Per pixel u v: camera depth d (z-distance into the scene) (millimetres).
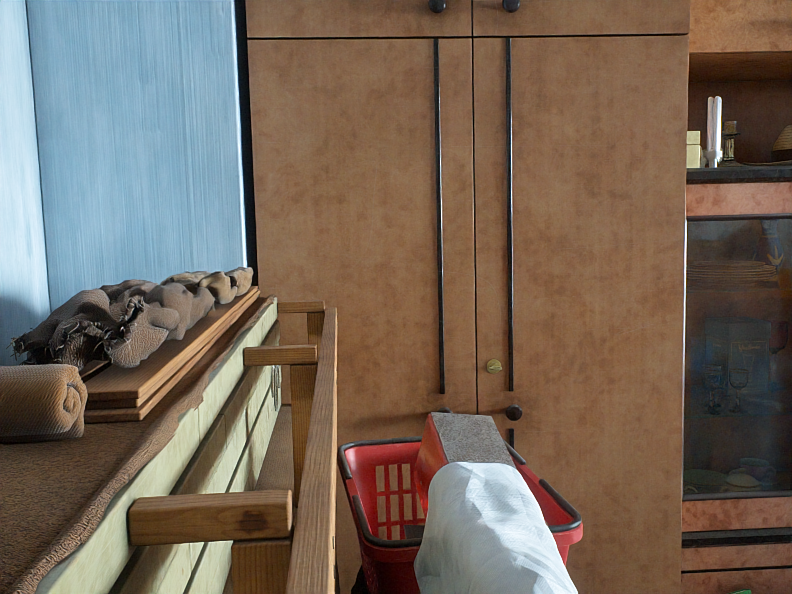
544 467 1654
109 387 604
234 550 442
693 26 1765
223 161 1507
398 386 1611
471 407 1628
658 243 1622
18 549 366
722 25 1770
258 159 1541
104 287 820
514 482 893
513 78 1563
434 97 1555
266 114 1533
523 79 1565
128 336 631
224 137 1503
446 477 898
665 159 1604
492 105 1565
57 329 633
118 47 1471
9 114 1360
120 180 1496
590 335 1631
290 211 1557
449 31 1544
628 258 1620
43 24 1457
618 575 1692
